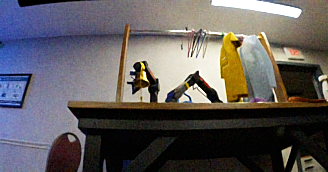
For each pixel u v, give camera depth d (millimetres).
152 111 1018
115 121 999
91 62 2392
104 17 2374
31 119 1960
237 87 1602
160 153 975
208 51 2611
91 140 976
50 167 1270
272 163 1801
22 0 1890
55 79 2236
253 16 2388
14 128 1881
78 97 2147
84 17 2342
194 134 1402
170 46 2602
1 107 1982
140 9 2301
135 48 2545
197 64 2489
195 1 2213
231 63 1718
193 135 1424
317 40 2710
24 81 2173
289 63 2638
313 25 2434
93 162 922
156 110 1008
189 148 1802
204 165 1889
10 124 1897
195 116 1046
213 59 2550
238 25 2541
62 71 2299
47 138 1880
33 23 2314
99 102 984
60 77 2255
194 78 1359
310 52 2838
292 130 1080
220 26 2567
